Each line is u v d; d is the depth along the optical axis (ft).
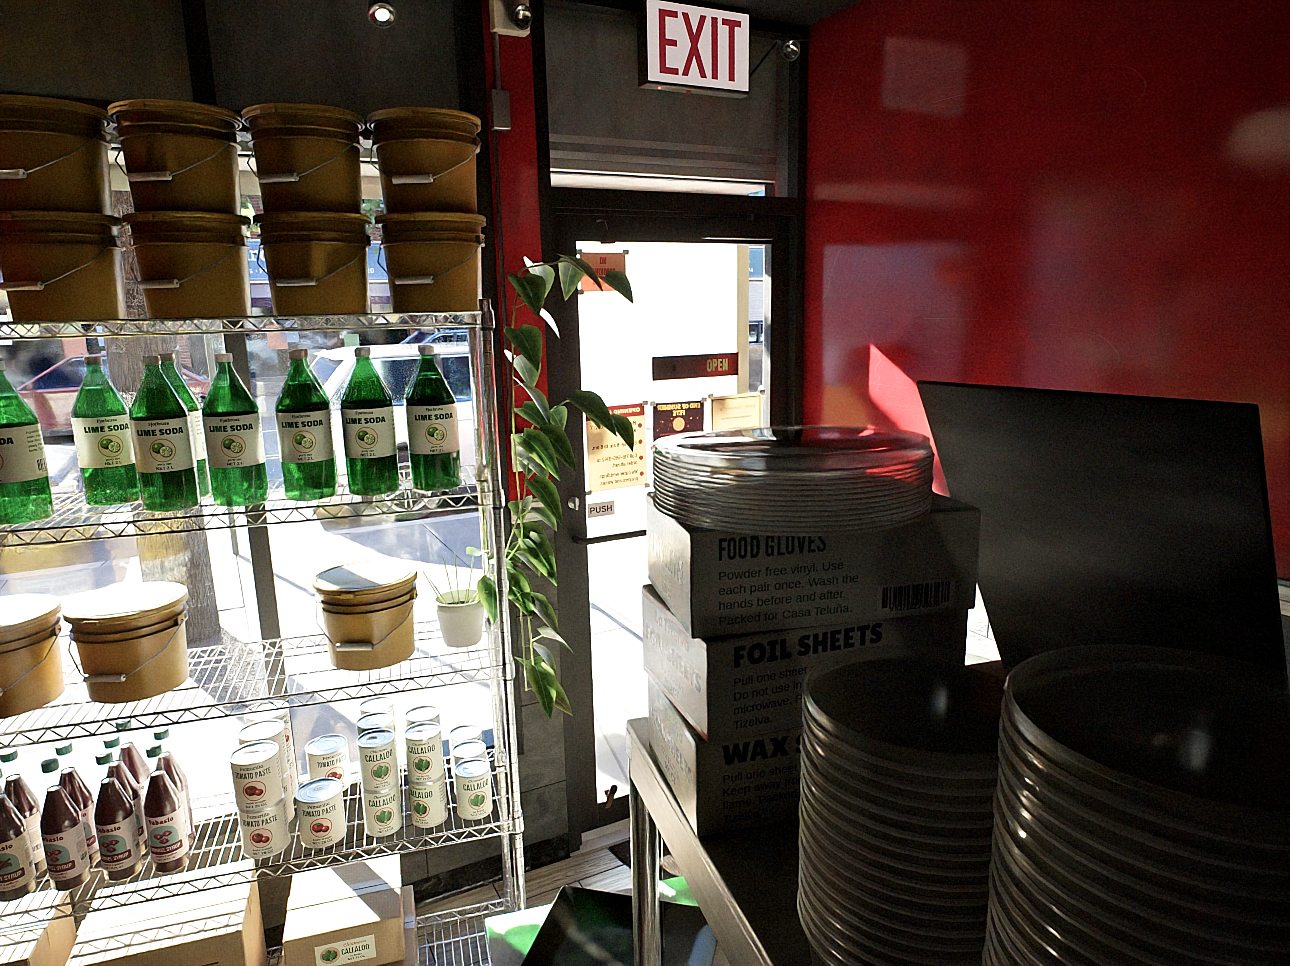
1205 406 1.542
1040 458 1.916
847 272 8.952
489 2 7.466
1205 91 5.658
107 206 5.537
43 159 5.167
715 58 8.393
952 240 7.674
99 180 5.447
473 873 8.984
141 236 5.426
